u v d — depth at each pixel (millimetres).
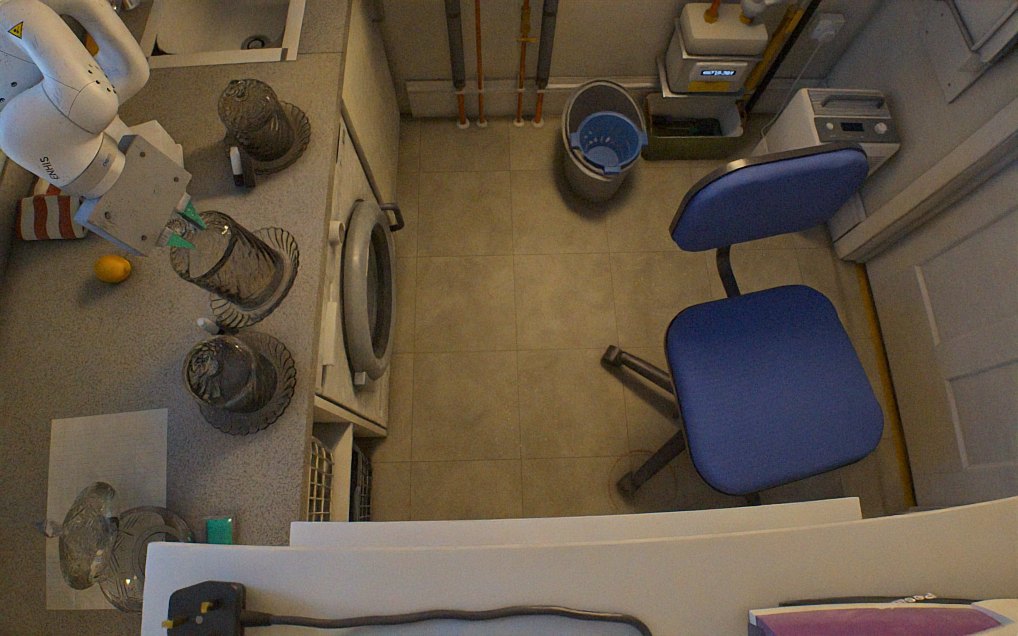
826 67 1963
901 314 1756
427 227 1994
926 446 1625
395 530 682
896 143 1570
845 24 1762
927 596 343
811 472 1201
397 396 1780
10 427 866
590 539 680
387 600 377
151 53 1150
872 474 1695
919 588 377
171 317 941
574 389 1792
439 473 1698
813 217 1204
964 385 1488
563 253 1962
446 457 1715
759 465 1192
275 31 1383
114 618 767
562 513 1659
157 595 373
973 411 1445
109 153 578
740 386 1247
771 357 1269
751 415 1224
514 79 1998
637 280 1928
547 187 2056
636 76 2007
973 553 384
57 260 977
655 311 1888
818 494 1676
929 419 1617
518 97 2012
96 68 549
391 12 1701
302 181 1038
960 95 1379
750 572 384
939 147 1471
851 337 1859
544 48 1761
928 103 1503
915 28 1529
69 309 943
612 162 1926
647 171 2083
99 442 863
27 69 530
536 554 389
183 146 1065
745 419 1222
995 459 1363
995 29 1178
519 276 1929
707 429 1224
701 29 1617
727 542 392
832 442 1207
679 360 1291
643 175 2077
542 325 1867
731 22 1629
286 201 1023
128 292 956
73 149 542
